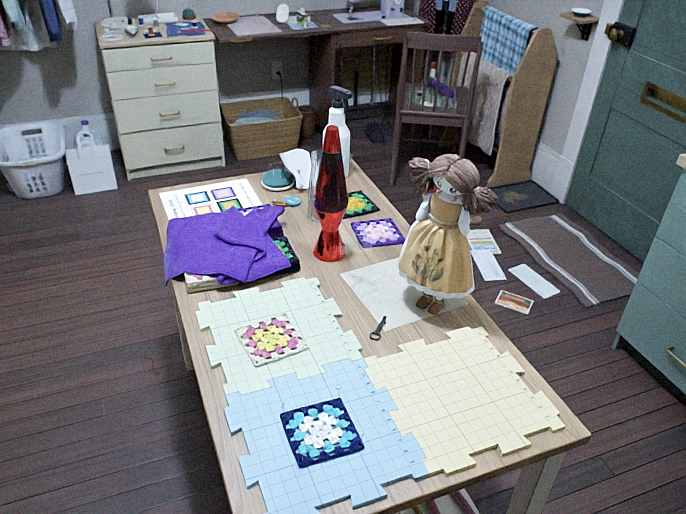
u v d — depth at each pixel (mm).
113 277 2731
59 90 3459
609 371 2352
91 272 2755
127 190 3362
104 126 3649
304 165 1946
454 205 1271
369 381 1255
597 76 2970
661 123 2678
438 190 1348
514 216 3265
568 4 3082
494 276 2822
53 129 3484
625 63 2798
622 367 2372
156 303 2595
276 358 1291
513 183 3529
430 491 1064
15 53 3270
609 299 2696
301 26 3403
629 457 2032
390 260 1618
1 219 3086
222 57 3696
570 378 2316
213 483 1905
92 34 3357
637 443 2080
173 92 3246
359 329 1396
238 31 3298
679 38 2519
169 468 1944
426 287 1372
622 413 2185
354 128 4132
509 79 3200
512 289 2750
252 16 3551
